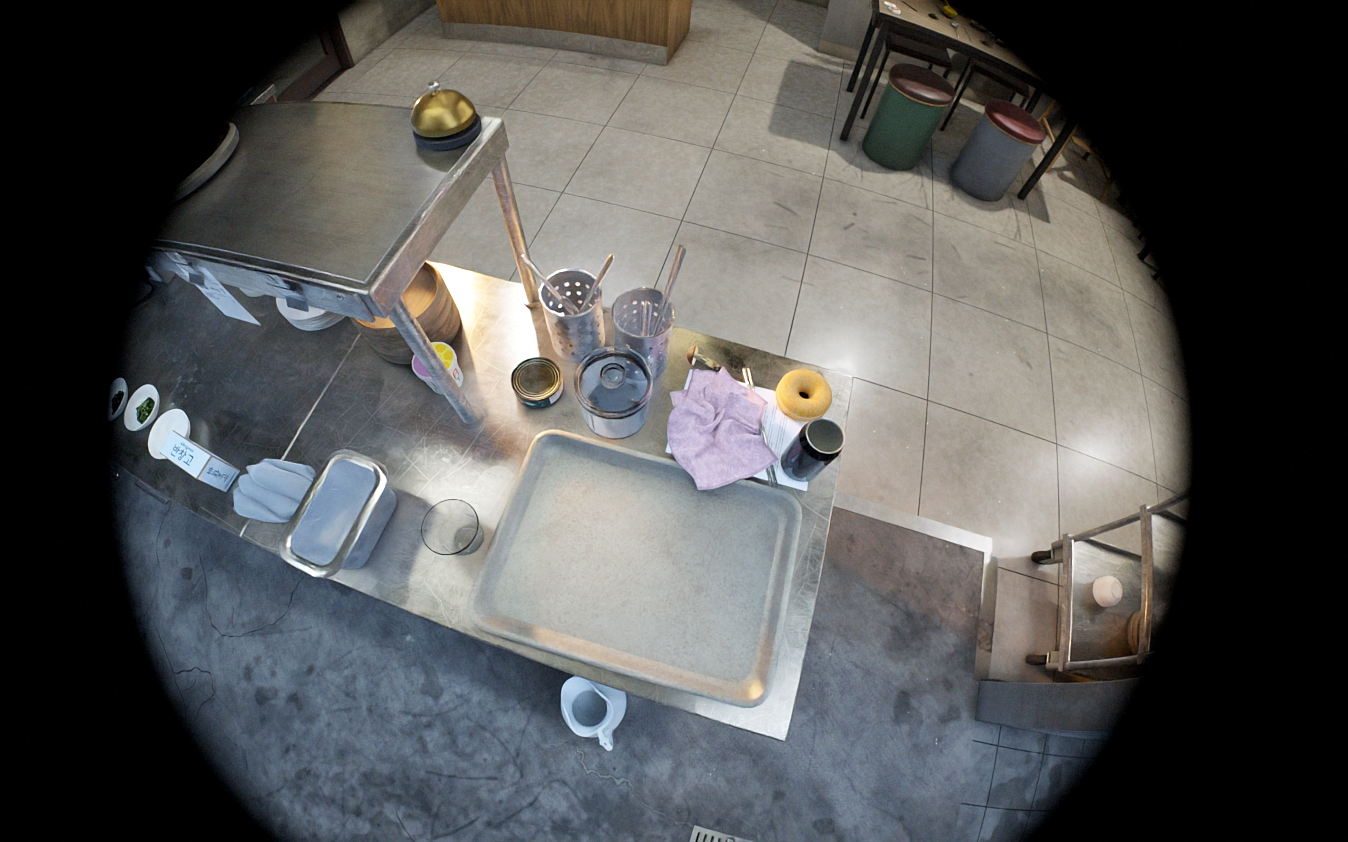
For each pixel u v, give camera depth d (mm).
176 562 1461
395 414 782
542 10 2541
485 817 1238
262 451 747
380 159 530
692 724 1361
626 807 1267
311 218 489
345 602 1452
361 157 532
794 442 698
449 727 1329
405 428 773
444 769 1283
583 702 1351
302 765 1253
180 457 663
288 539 596
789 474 746
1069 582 1343
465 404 726
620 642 656
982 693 1386
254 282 484
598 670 643
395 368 817
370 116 568
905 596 1524
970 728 1363
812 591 694
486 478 744
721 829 1250
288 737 1281
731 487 740
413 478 740
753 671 645
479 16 2643
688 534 718
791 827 1254
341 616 1434
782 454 759
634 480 749
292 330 844
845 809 1274
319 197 503
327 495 645
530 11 2560
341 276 456
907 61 2721
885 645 1462
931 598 1523
